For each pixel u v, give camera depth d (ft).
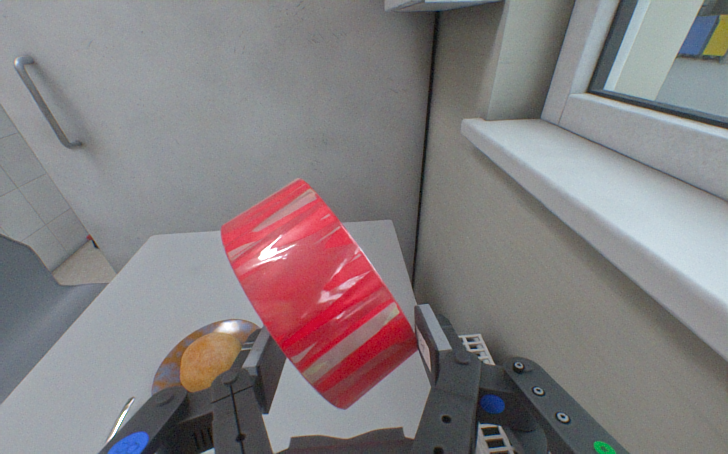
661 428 0.811
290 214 0.434
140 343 1.693
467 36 1.855
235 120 2.636
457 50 2.024
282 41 2.334
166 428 0.280
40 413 1.391
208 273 2.170
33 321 2.909
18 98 2.406
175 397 0.308
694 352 0.719
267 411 0.368
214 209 3.117
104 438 1.298
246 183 2.981
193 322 1.806
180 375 1.409
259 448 0.230
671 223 0.798
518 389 0.294
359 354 0.406
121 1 2.121
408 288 1.993
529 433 0.311
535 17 1.421
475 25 1.738
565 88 1.481
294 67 2.441
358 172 3.013
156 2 2.140
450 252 2.444
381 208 3.277
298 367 0.377
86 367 1.579
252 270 0.393
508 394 0.307
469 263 2.063
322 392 0.398
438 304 2.896
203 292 2.012
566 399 0.274
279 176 2.968
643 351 0.848
